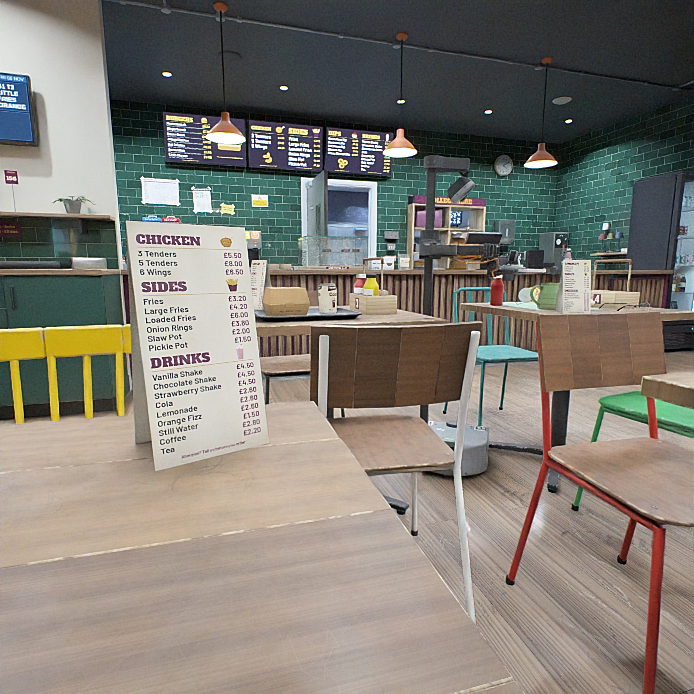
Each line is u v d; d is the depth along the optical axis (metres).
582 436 2.519
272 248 6.118
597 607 1.241
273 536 0.285
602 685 1.008
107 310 2.856
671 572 1.386
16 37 2.909
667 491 0.964
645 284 4.840
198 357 0.403
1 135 2.897
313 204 5.811
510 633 1.152
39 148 3.040
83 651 0.199
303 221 6.167
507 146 6.890
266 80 4.779
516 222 7.148
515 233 7.174
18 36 2.911
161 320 0.386
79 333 0.894
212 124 5.526
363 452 1.168
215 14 3.534
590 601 1.264
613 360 1.234
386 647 0.201
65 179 3.111
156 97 5.254
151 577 0.247
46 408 2.854
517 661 1.070
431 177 1.989
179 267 0.397
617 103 5.427
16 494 0.338
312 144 5.925
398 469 1.090
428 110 5.672
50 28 2.953
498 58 4.277
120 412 0.912
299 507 0.320
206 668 0.191
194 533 0.288
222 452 0.412
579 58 4.275
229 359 0.420
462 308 2.273
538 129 6.432
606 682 1.016
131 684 0.183
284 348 3.813
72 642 0.204
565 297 1.752
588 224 6.684
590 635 1.146
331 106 5.536
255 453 0.414
